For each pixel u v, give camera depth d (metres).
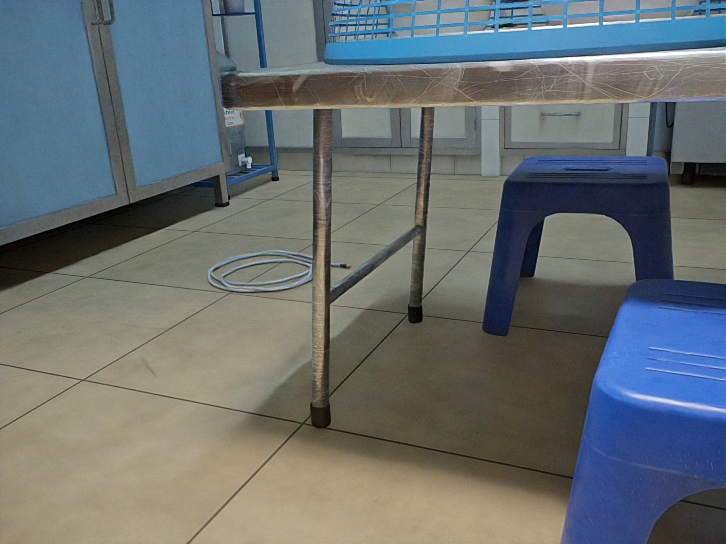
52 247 1.858
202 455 0.863
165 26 1.865
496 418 0.904
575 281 1.371
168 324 1.284
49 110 1.548
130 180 1.783
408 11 0.686
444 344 1.129
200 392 1.022
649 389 0.451
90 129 1.658
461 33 0.602
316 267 0.827
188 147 1.991
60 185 1.591
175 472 0.832
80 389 1.056
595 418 0.468
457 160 2.467
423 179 1.125
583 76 0.529
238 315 1.306
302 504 0.760
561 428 0.873
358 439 0.876
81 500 0.792
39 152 1.533
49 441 0.918
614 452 0.456
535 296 1.307
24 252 1.827
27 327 1.314
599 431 0.464
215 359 1.127
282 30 2.571
